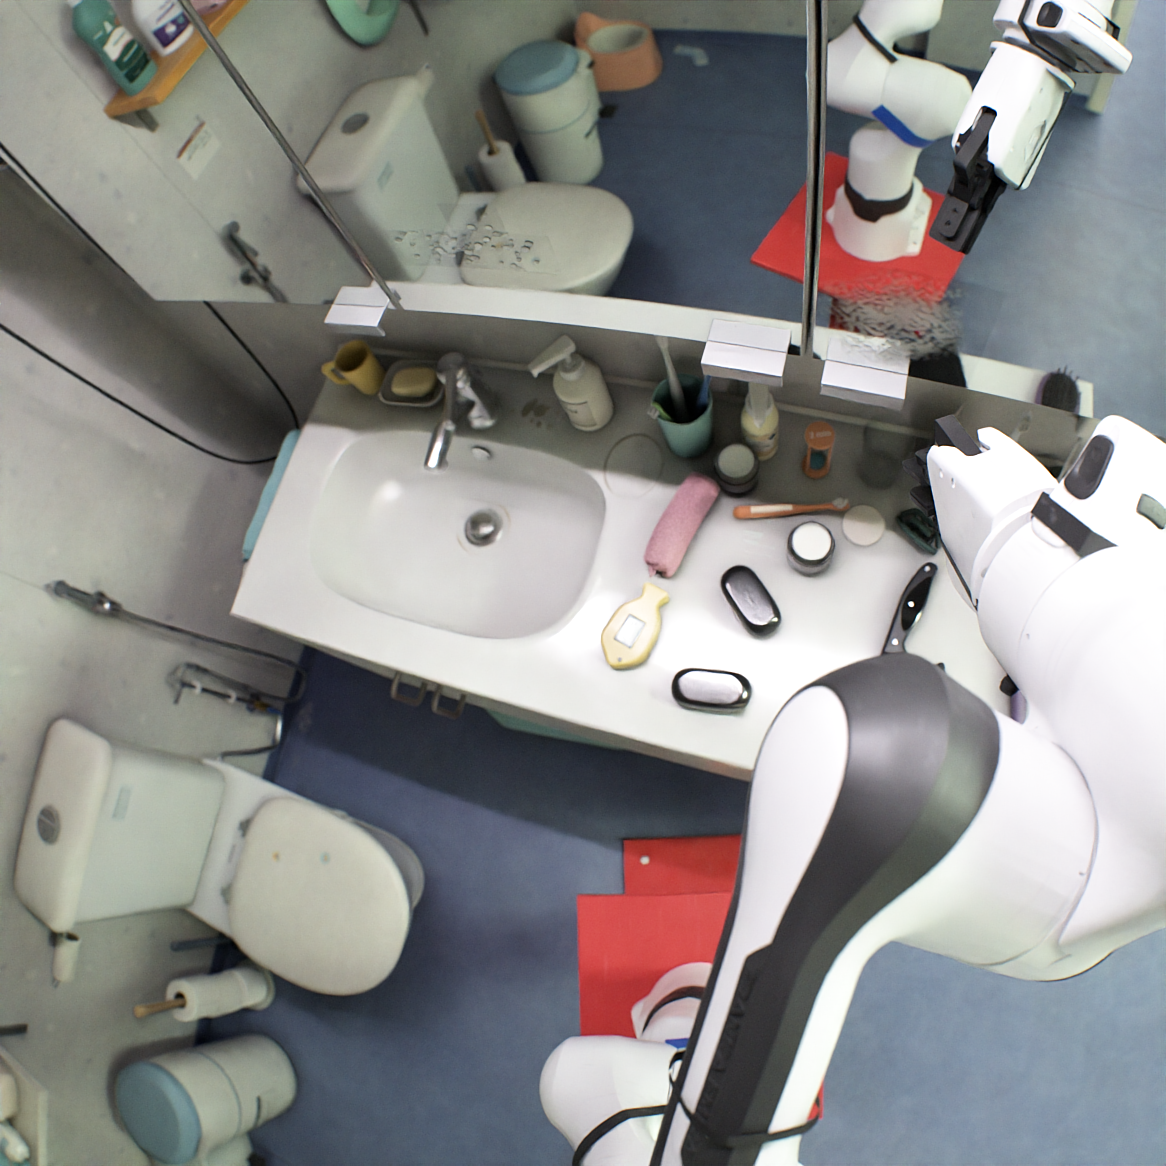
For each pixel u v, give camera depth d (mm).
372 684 1945
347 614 1047
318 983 1288
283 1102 1563
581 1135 541
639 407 1053
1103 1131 1215
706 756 889
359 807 1847
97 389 943
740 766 879
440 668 992
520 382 1108
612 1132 521
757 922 237
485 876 1731
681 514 941
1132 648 219
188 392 1383
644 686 930
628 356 1009
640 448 1033
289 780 1909
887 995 1463
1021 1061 1338
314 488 1128
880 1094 1389
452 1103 1561
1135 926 201
